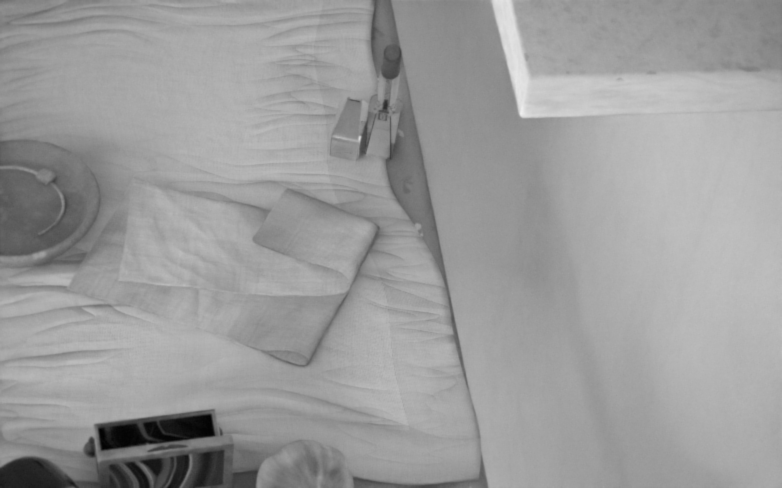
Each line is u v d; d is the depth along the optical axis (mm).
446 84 1707
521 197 1421
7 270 1169
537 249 1376
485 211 1557
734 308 950
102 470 985
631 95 684
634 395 1137
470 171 1613
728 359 963
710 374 992
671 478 1069
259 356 1142
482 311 1586
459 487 1093
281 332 1147
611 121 1164
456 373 1145
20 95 1274
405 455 1102
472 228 1614
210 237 1195
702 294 1000
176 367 1131
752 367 927
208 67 1310
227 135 1267
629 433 1152
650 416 1106
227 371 1132
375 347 1156
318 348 1150
